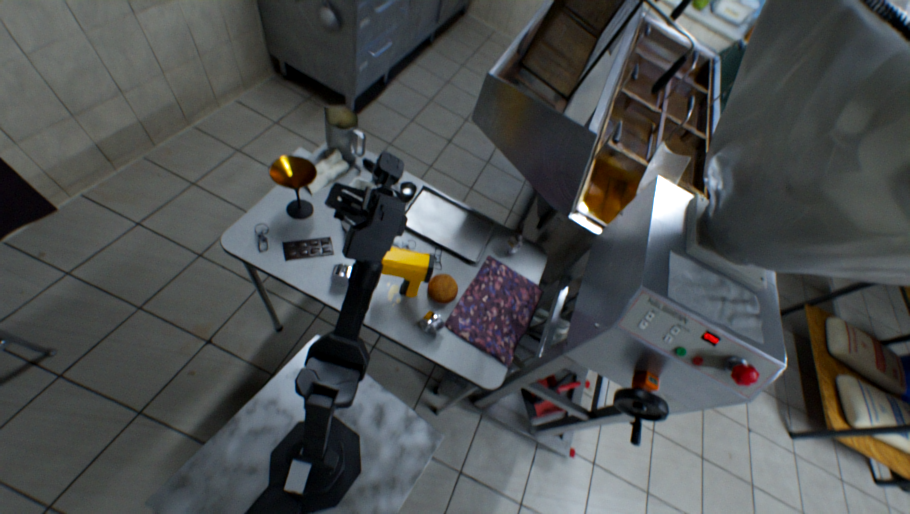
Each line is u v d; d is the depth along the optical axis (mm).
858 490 2115
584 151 989
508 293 1166
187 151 1882
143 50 1579
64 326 1393
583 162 1016
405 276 937
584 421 1210
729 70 2889
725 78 2931
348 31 1871
